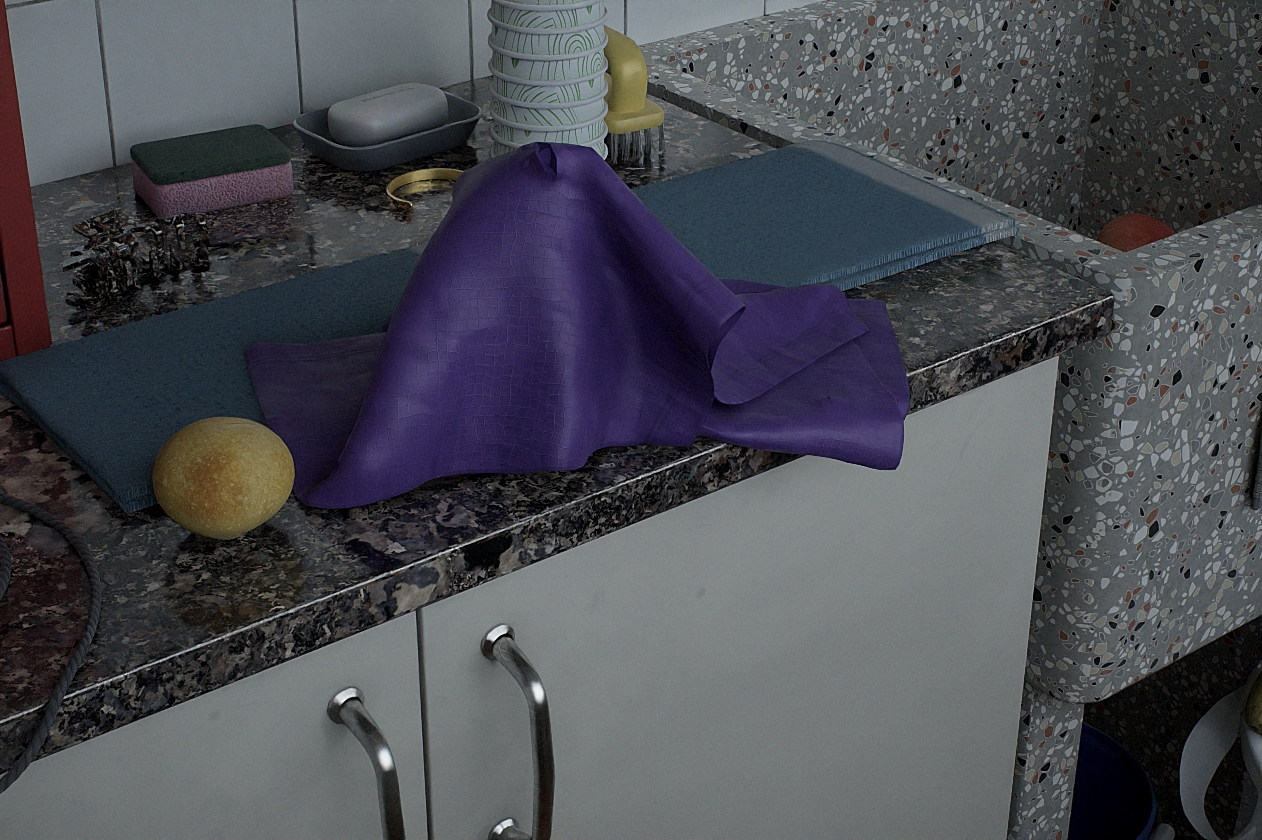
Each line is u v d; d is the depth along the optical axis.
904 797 1.423
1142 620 1.490
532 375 1.076
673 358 1.101
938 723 1.415
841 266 1.313
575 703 1.184
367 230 1.387
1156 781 2.229
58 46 1.428
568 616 1.154
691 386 1.105
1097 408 1.389
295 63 1.548
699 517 1.190
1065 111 2.067
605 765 1.220
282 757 1.063
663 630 1.207
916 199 1.410
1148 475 1.425
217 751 1.035
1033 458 1.370
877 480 1.277
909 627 1.354
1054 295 1.303
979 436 1.325
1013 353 1.264
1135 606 1.477
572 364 1.073
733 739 1.284
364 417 1.063
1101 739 1.978
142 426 1.127
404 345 1.060
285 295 1.275
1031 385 1.339
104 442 1.109
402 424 1.060
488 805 1.171
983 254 1.358
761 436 1.135
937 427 1.295
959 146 1.989
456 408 1.076
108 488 1.079
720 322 1.038
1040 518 1.400
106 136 1.476
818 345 1.223
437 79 1.632
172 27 1.476
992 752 1.470
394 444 1.060
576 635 1.164
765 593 1.251
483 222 1.061
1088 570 1.444
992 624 1.411
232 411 1.144
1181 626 1.526
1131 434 1.396
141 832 1.025
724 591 1.228
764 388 1.176
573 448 1.080
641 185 1.441
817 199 1.414
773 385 1.179
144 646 0.963
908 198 1.411
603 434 1.118
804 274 1.302
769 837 1.345
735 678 1.264
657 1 1.739
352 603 1.014
